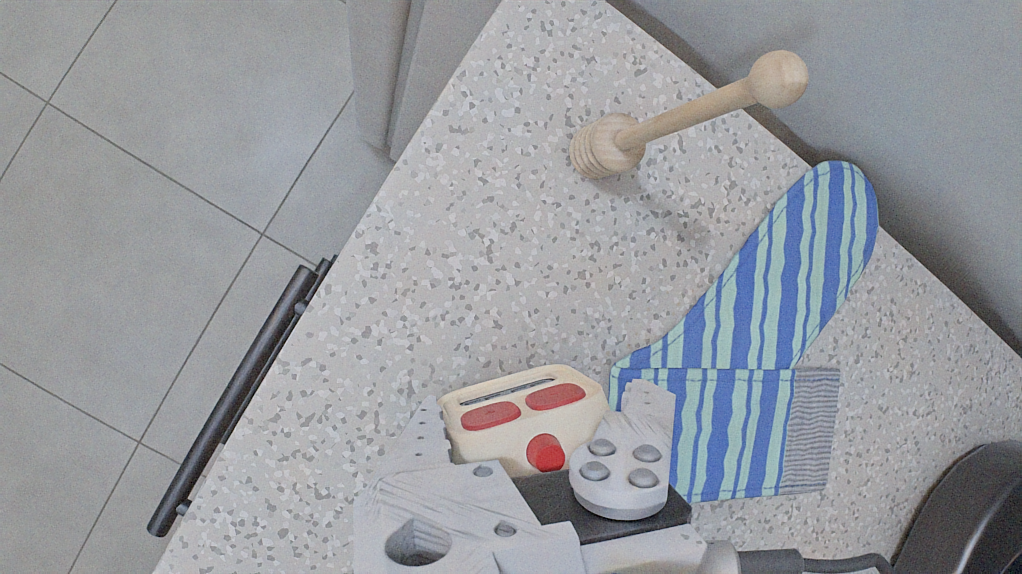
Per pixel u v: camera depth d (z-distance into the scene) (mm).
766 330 240
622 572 100
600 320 224
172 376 1009
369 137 951
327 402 201
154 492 1007
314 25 1044
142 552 1004
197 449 291
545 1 214
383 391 205
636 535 110
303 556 200
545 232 217
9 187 927
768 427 241
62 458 965
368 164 1079
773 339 241
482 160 210
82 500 975
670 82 227
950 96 189
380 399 205
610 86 221
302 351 198
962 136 203
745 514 245
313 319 198
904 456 267
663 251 229
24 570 950
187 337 1013
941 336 270
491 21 209
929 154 224
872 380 259
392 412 206
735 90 129
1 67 914
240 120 1021
